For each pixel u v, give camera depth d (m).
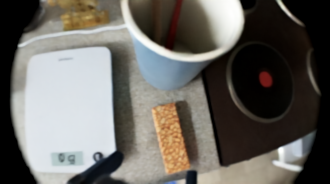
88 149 0.213
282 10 0.350
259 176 1.153
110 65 0.241
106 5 0.280
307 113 0.299
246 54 0.294
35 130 0.207
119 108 0.247
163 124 0.237
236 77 0.281
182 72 0.154
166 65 0.140
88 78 0.233
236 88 0.277
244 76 0.284
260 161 1.178
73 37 0.260
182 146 0.234
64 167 0.203
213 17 0.172
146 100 0.255
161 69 0.155
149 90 0.259
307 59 0.327
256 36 0.317
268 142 0.274
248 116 0.277
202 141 0.253
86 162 0.209
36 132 0.206
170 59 0.117
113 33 0.271
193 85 0.270
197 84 0.271
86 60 0.237
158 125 0.236
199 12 0.187
